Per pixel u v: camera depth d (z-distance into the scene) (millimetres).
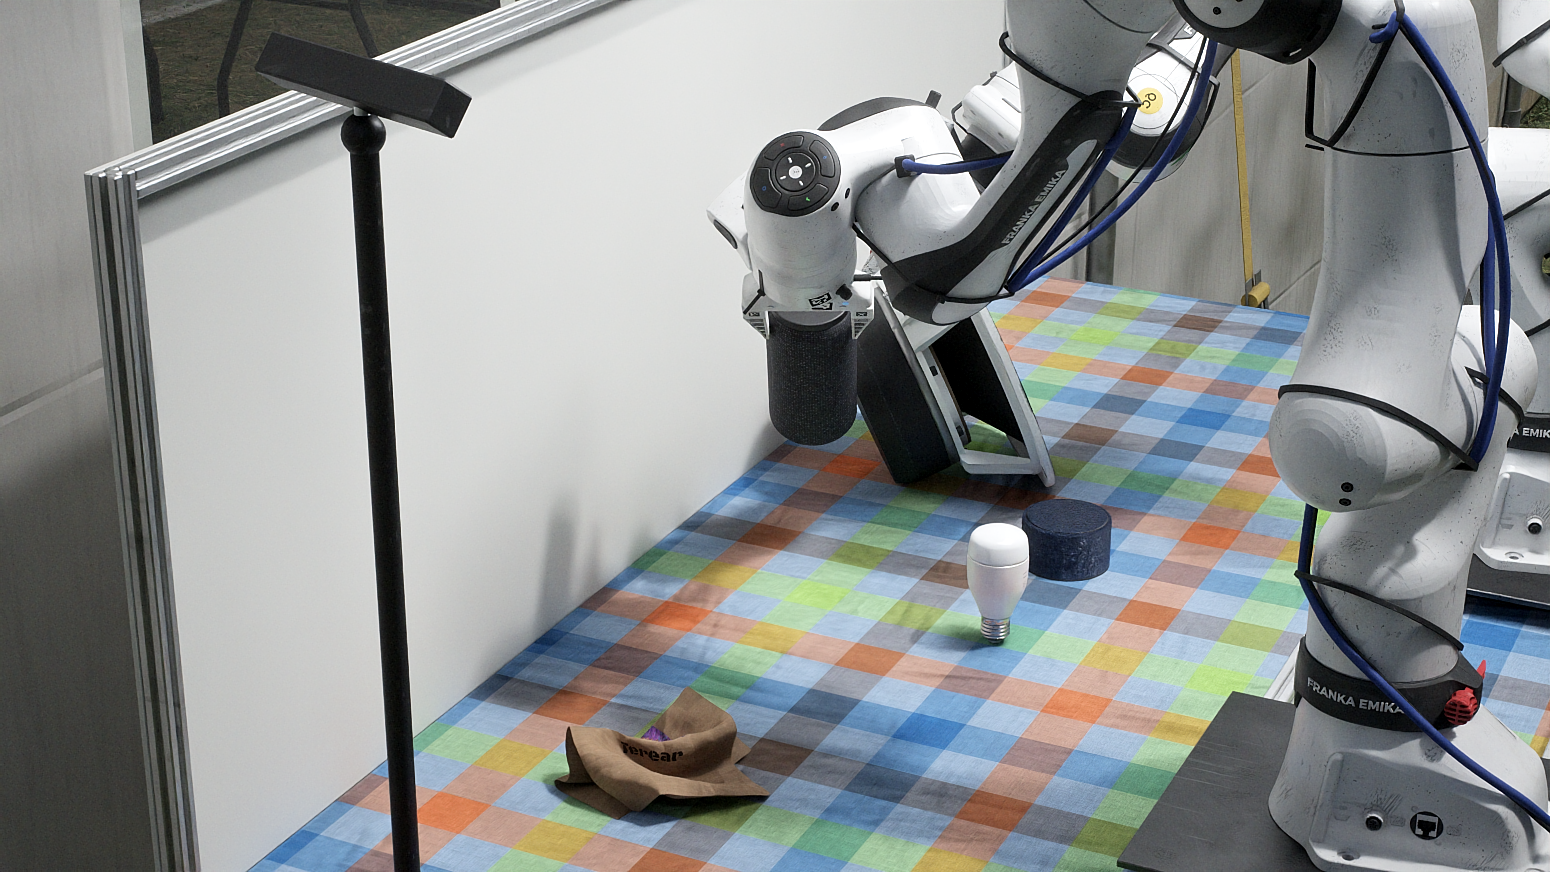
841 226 2017
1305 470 1761
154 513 1728
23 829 1886
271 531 1890
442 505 2103
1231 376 2887
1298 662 1925
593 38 2196
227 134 1730
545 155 2156
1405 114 1724
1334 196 1777
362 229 1601
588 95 2205
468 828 1995
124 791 1982
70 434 1852
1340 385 1748
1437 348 1757
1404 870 1879
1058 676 2229
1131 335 3007
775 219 1987
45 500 1842
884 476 2625
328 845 1972
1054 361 2928
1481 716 1906
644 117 2303
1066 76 1884
